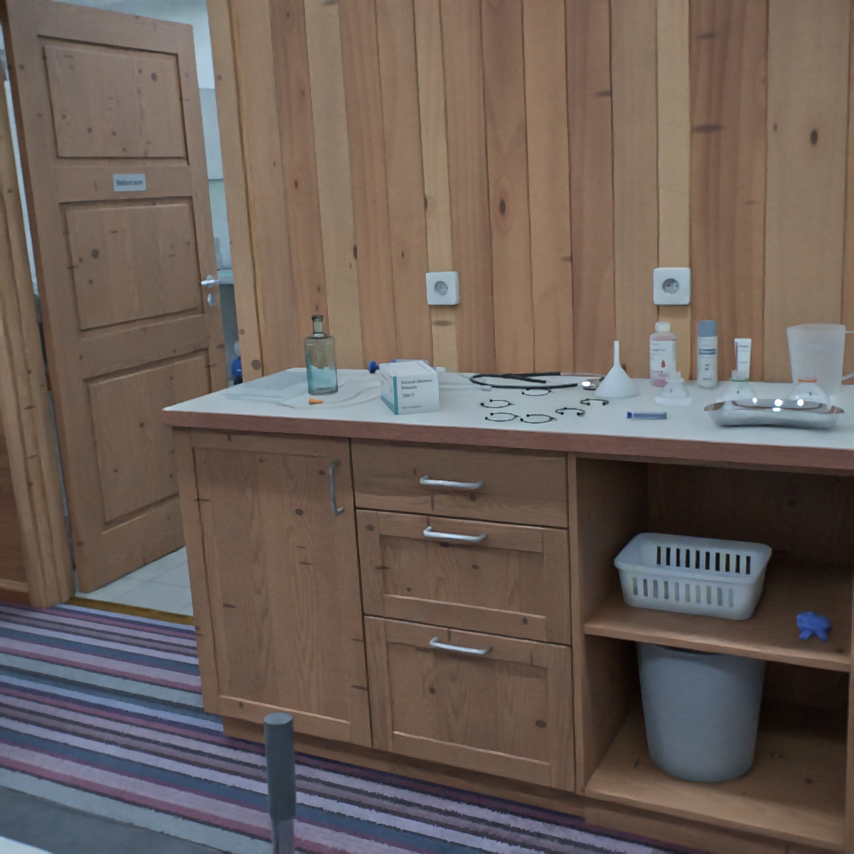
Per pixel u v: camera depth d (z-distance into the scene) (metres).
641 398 2.269
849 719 1.904
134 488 3.963
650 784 2.191
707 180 2.351
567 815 2.297
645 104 2.375
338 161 2.762
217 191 7.368
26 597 3.697
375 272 2.786
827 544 2.377
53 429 3.888
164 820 2.364
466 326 2.701
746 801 2.113
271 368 3.010
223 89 2.854
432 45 2.572
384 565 2.301
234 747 2.663
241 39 2.812
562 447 2.011
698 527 2.505
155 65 3.953
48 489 3.620
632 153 2.412
